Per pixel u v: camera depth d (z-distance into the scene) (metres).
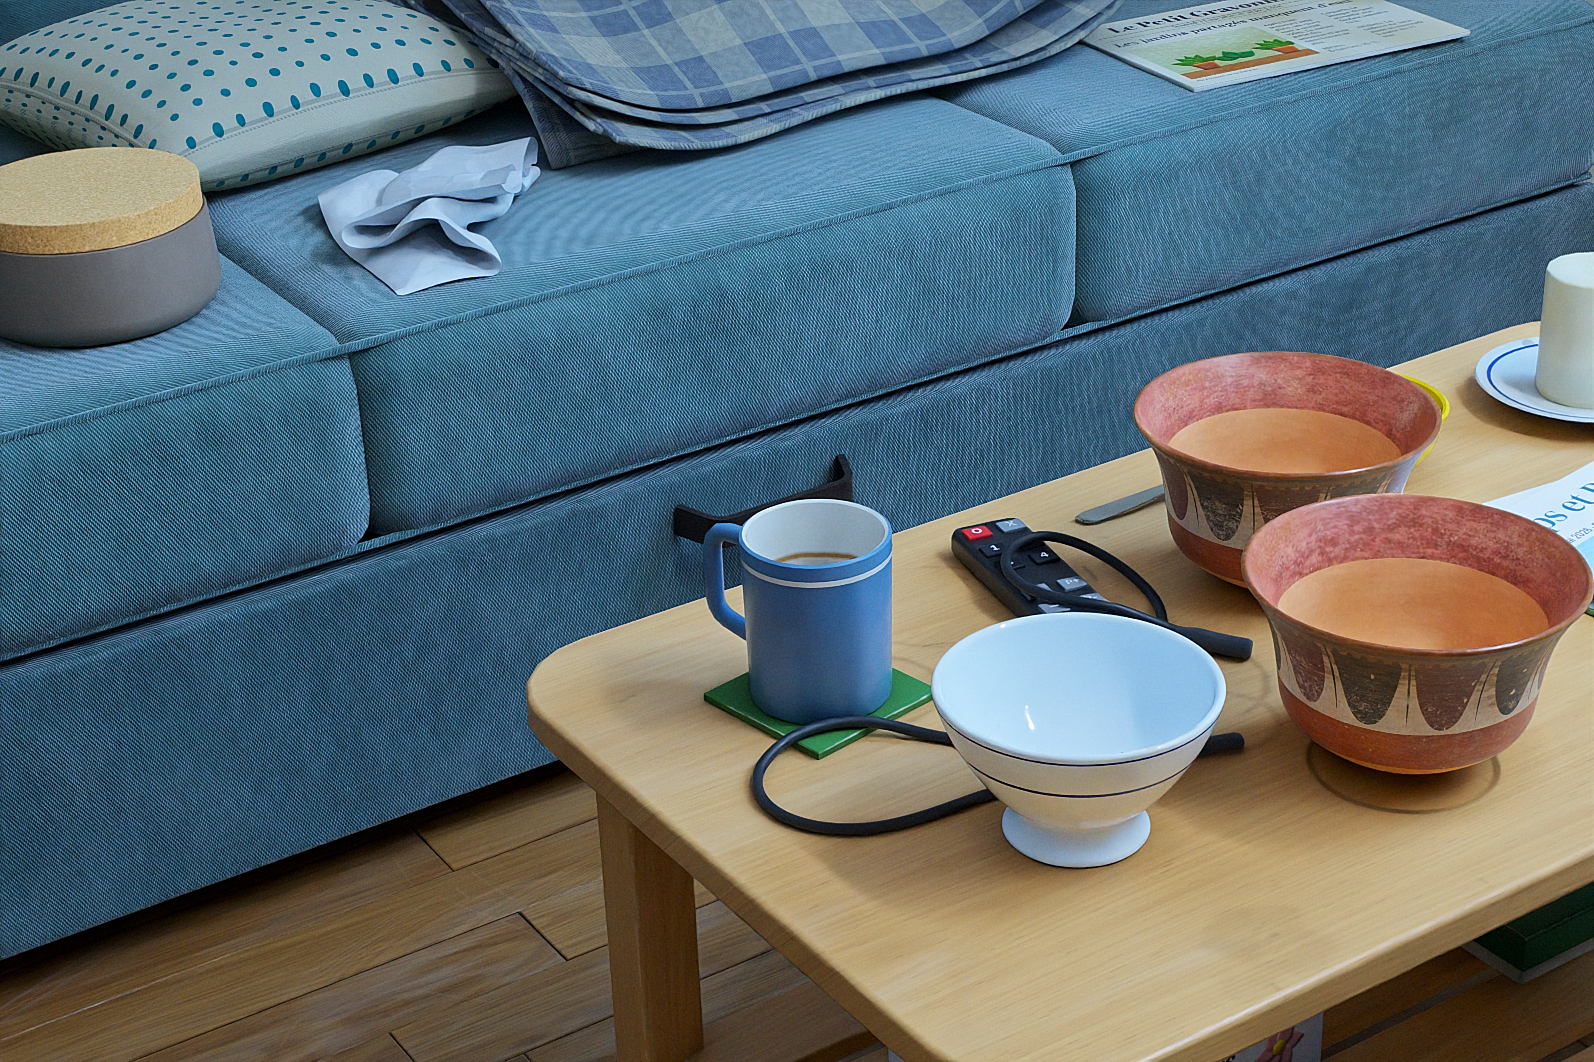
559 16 2.172
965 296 2.106
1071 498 1.643
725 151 2.135
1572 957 1.629
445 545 1.929
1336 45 2.313
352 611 1.902
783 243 1.999
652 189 2.061
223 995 1.891
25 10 2.367
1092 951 1.224
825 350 2.047
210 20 2.153
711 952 1.914
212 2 2.209
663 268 1.950
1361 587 1.397
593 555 2.002
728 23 2.189
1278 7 2.424
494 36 2.140
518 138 2.184
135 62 2.075
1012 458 2.204
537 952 1.924
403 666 1.943
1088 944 1.229
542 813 2.087
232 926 1.967
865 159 2.105
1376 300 2.380
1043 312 2.158
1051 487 1.658
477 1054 1.820
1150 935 1.234
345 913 1.976
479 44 2.182
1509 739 1.311
